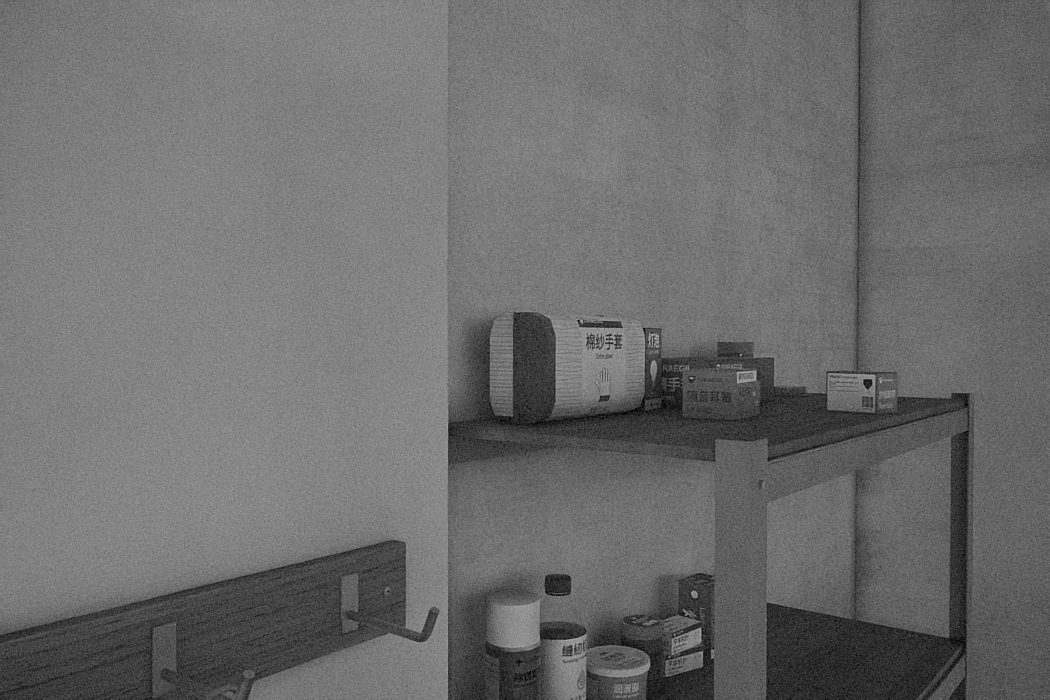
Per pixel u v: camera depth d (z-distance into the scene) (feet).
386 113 2.656
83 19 1.943
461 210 3.506
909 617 7.176
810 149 6.517
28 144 1.856
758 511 2.531
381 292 2.648
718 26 5.294
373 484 2.631
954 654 4.630
